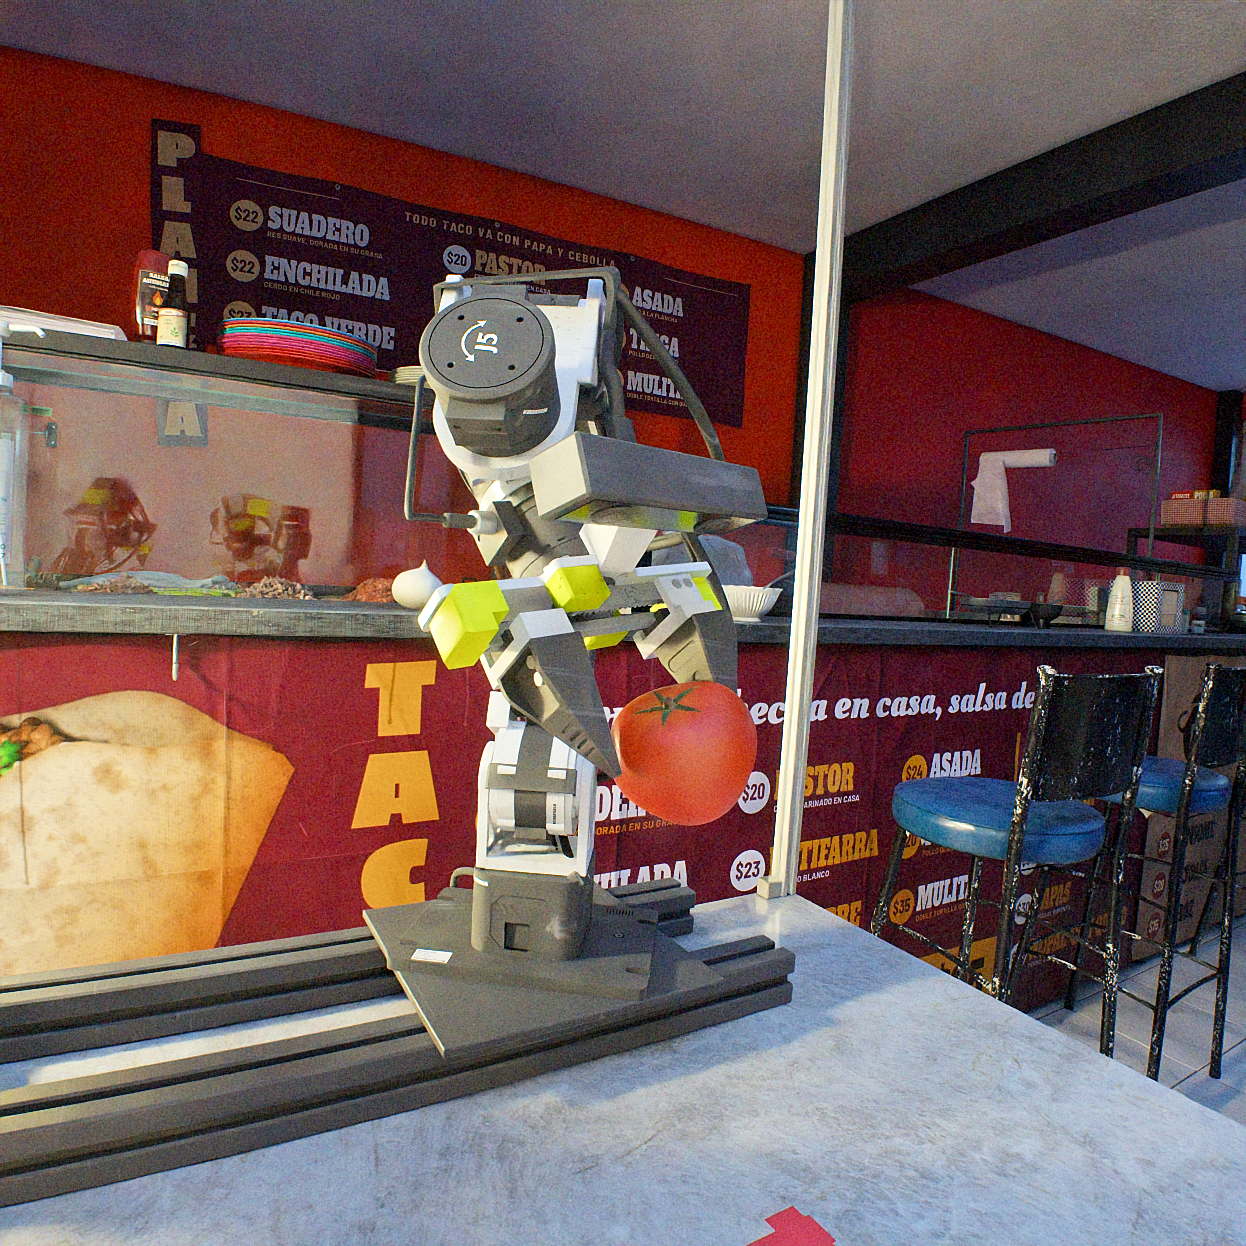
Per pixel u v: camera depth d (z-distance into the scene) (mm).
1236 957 2392
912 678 1657
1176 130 2310
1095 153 2538
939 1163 433
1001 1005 614
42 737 902
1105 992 1356
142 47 2380
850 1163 432
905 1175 423
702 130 2757
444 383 318
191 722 983
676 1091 491
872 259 3403
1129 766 1304
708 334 3572
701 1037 553
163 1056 483
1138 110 2393
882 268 3353
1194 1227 383
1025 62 2230
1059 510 4751
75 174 2483
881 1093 497
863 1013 596
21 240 2435
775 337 3740
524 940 548
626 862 1329
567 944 542
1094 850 1271
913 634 1617
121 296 2577
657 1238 373
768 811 1479
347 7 2188
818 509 805
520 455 357
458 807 1173
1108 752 1247
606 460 301
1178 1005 2087
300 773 1055
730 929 734
